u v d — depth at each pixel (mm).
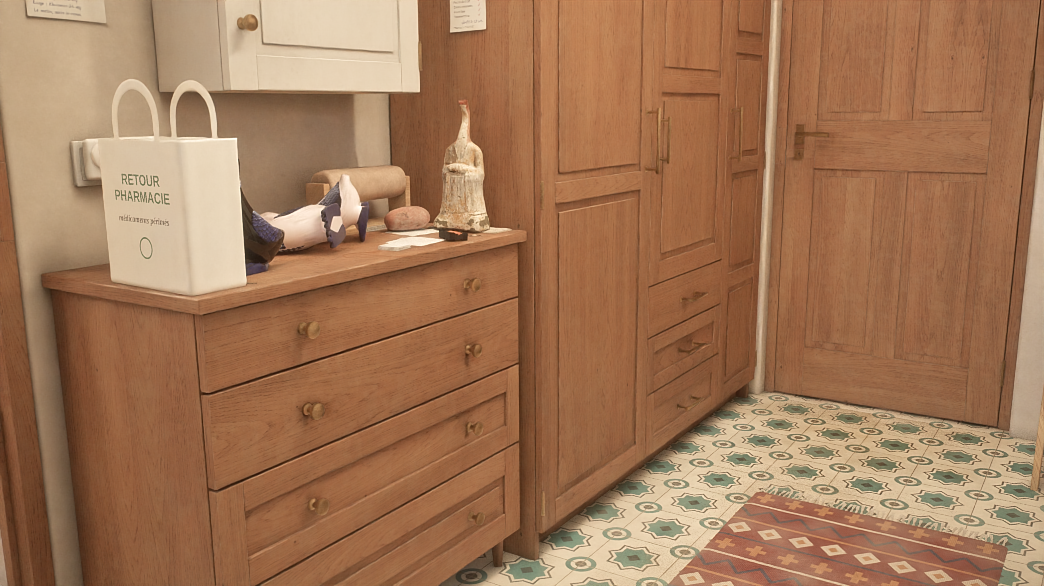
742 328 3476
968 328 3301
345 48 1929
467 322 2035
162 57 1778
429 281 1906
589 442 2509
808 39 3424
